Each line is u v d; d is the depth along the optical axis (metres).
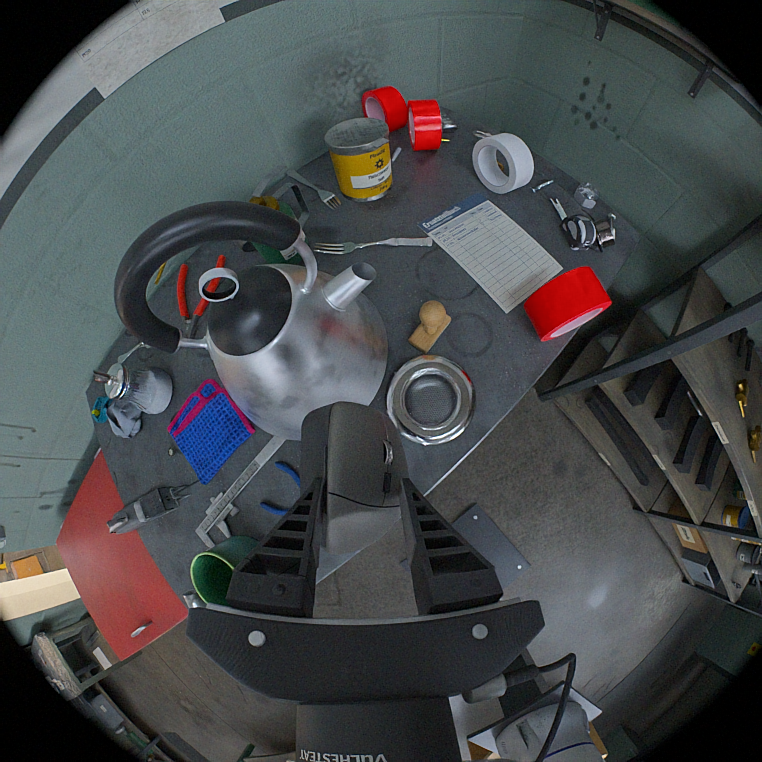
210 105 0.265
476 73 0.508
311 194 0.463
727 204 0.329
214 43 0.172
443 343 0.379
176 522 0.348
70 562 0.409
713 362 0.462
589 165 0.661
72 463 0.484
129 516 0.314
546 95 0.553
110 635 0.353
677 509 0.944
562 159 0.727
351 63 0.342
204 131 0.298
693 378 0.464
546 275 0.391
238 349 0.208
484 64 0.484
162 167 0.294
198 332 0.415
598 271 0.389
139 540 0.426
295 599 0.077
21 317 0.213
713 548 0.603
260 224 0.140
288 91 0.332
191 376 0.399
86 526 0.436
